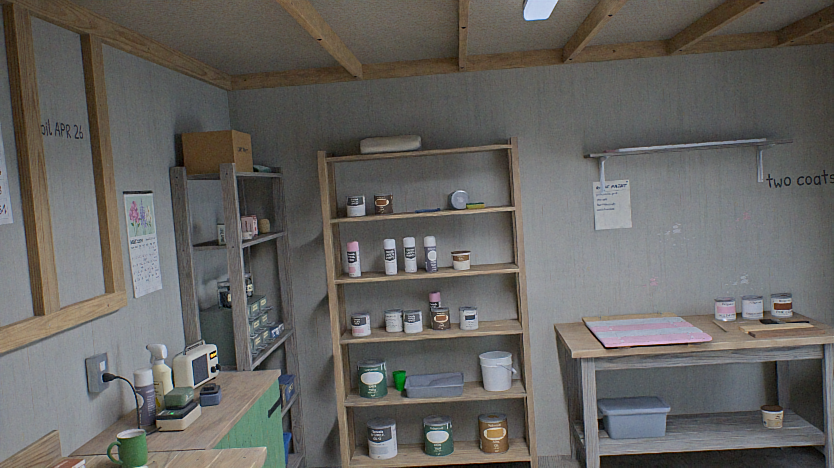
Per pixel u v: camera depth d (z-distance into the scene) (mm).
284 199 4434
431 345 4504
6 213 2213
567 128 4373
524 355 4151
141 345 3070
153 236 3249
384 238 4476
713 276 4385
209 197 4024
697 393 4436
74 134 2646
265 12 2969
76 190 2634
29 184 2295
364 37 3604
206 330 3594
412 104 4413
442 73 4368
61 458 2370
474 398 4183
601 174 4368
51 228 2387
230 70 4273
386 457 4307
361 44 3775
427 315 4493
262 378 3298
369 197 4464
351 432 4497
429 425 4290
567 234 4415
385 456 4306
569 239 4416
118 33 2966
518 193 4092
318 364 4550
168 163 3487
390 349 4519
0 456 2116
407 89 4409
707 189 4353
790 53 4276
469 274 4137
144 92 3270
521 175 4406
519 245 4111
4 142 2233
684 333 3789
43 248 2334
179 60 3611
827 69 4271
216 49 3639
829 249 4338
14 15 2263
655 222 4382
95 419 2658
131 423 2762
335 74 4388
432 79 4397
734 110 4315
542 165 4396
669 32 4057
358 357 4533
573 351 3733
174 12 2866
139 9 2785
